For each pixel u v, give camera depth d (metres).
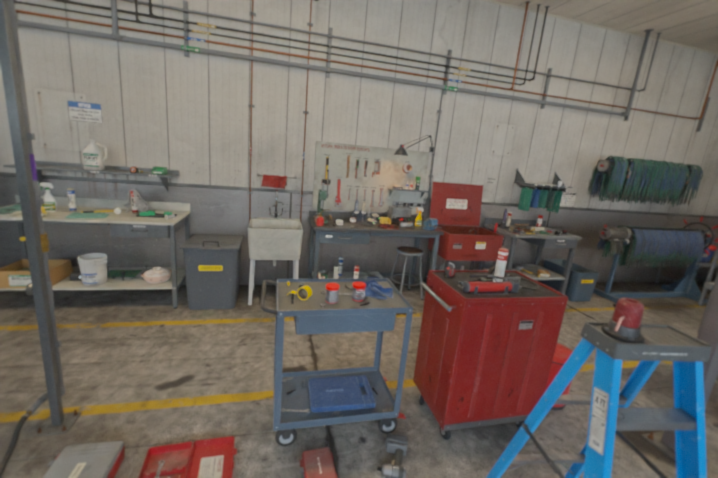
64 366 2.446
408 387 2.551
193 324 3.164
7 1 1.477
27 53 3.155
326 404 2.033
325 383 2.218
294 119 3.841
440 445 2.051
